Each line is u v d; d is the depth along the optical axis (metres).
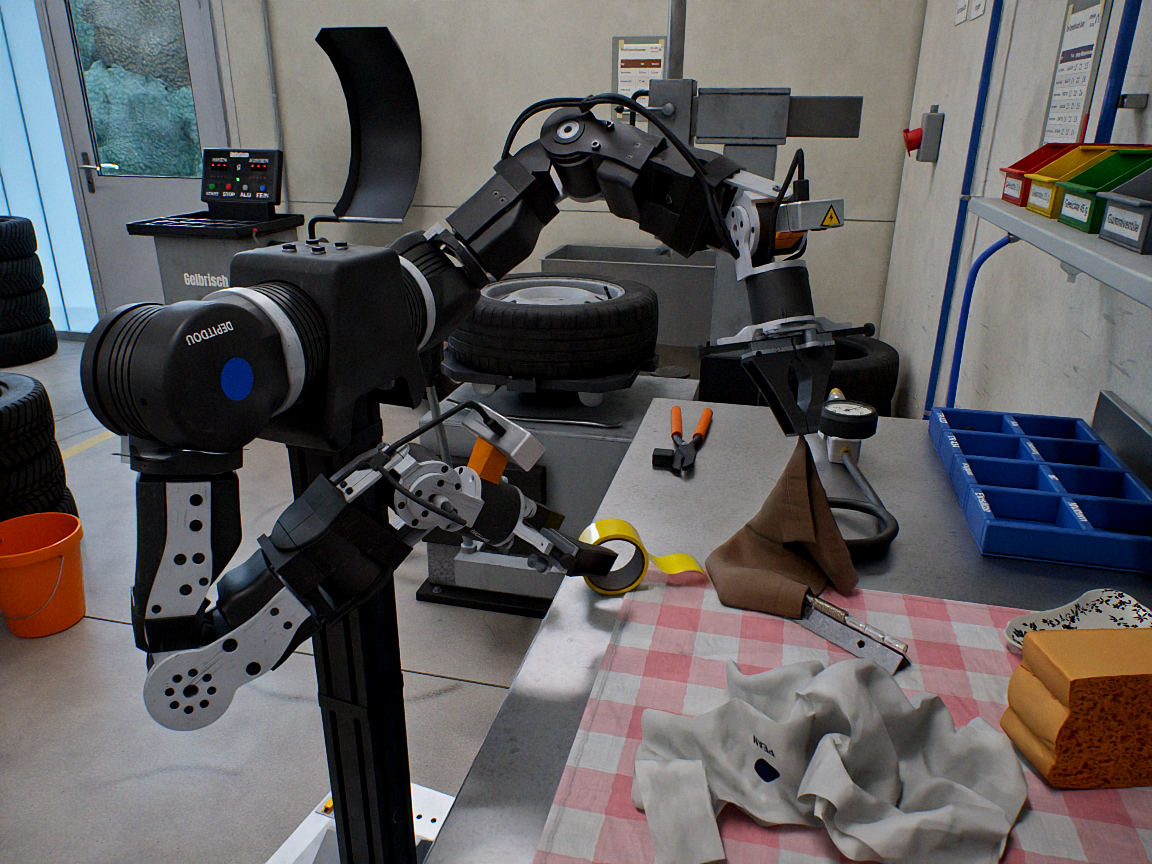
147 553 0.571
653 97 2.076
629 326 2.185
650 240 4.086
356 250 0.699
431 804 1.127
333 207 4.430
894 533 0.901
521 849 0.540
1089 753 0.575
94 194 4.832
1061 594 0.833
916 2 3.473
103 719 1.973
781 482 0.803
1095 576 0.866
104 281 5.028
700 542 0.930
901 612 0.800
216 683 0.590
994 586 0.847
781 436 1.240
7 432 2.395
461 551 1.998
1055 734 0.568
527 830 0.554
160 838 1.650
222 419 0.568
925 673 0.711
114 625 2.334
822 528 0.798
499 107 4.037
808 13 3.582
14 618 2.230
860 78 3.621
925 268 2.902
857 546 0.878
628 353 2.212
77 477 3.278
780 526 0.827
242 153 3.856
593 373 2.178
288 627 0.607
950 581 0.855
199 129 4.529
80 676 2.123
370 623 0.812
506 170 0.834
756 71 3.710
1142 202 0.679
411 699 2.047
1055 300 1.522
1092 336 1.330
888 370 2.903
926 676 0.708
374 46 3.853
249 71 4.279
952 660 0.729
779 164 3.822
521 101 4.002
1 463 2.395
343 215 4.106
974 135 2.123
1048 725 0.575
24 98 4.740
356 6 4.034
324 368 0.661
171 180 4.679
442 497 0.646
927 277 2.846
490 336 2.156
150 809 1.719
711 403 1.380
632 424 2.264
